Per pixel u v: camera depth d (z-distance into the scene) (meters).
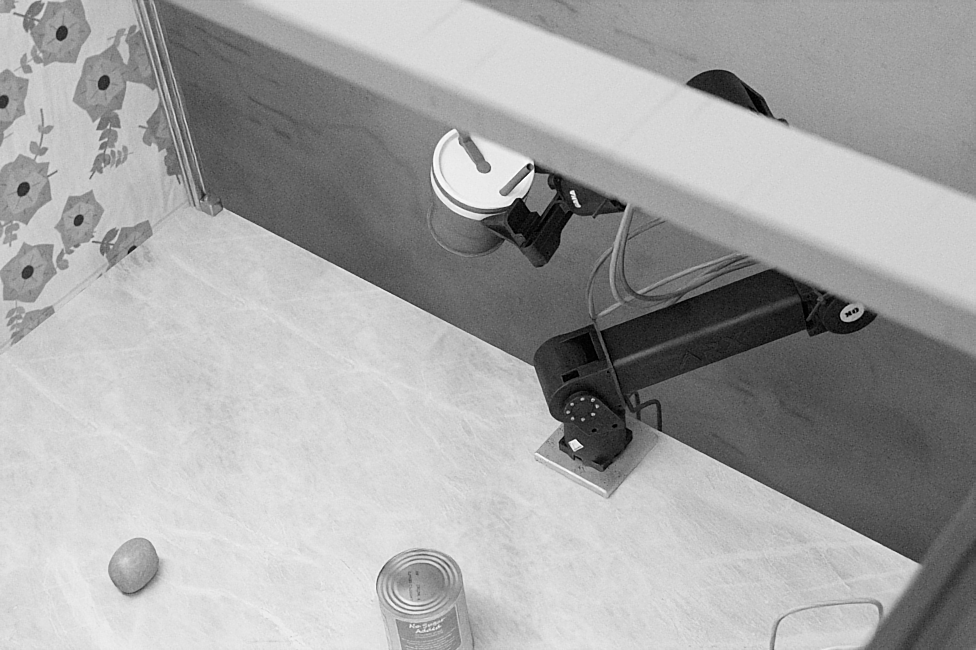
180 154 1.947
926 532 2.216
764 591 1.557
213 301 1.888
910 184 0.432
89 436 1.761
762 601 1.550
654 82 0.470
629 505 1.639
